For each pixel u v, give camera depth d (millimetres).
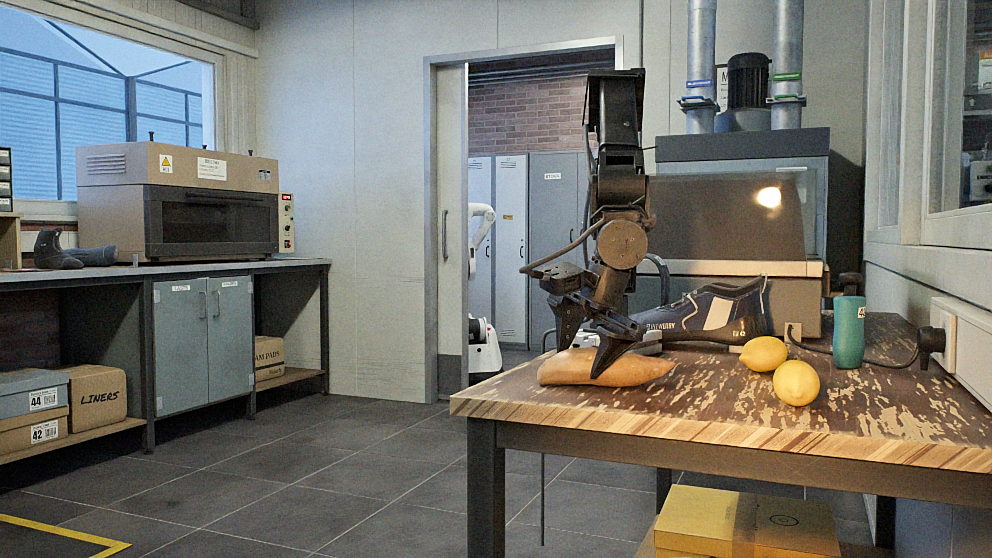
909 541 1693
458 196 4471
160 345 3481
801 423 803
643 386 1000
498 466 942
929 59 1765
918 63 1827
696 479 3107
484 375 4938
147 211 3449
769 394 950
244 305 3998
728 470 818
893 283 2109
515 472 3197
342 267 4710
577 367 973
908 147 1845
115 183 3519
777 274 1410
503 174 6580
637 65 3898
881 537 1964
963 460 716
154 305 3444
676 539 1717
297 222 4835
